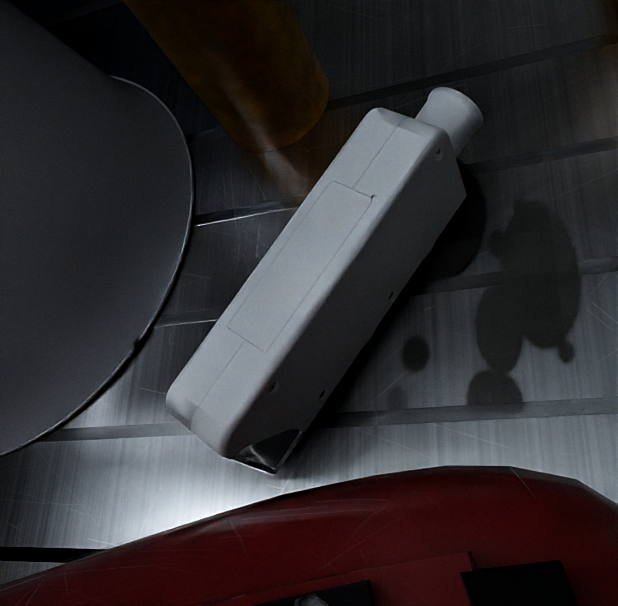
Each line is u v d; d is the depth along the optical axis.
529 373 0.198
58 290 0.232
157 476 0.233
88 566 0.127
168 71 0.319
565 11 0.244
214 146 0.287
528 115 0.232
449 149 0.196
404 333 0.218
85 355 0.249
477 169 0.231
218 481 0.223
